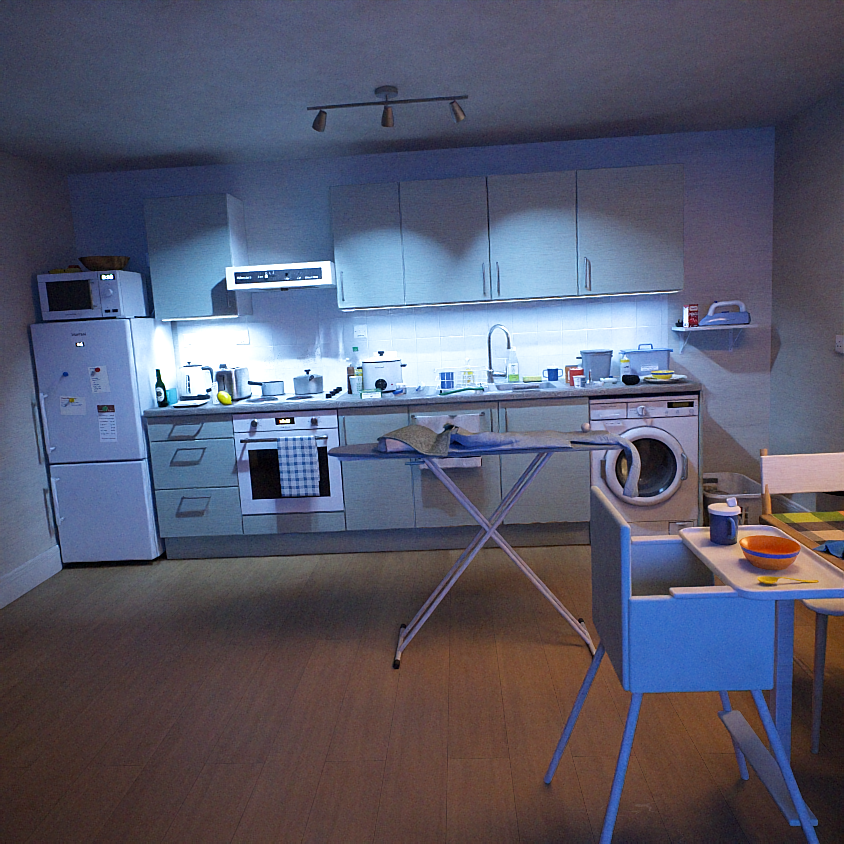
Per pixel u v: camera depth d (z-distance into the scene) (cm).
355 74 280.9
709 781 193.2
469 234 390.0
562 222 386.7
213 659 280.4
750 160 407.1
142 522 391.9
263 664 274.0
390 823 183.8
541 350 428.8
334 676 261.7
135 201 427.4
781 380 410.6
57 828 188.8
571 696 239.4
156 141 363.4
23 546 368.1
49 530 391.8
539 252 389.7
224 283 400.6
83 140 354.1
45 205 402.7
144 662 281.1
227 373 405.1
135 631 310.8
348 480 387.9
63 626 320.4
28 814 195.0
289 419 383.8
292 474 381.3
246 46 246.9
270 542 402.2
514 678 253.2
